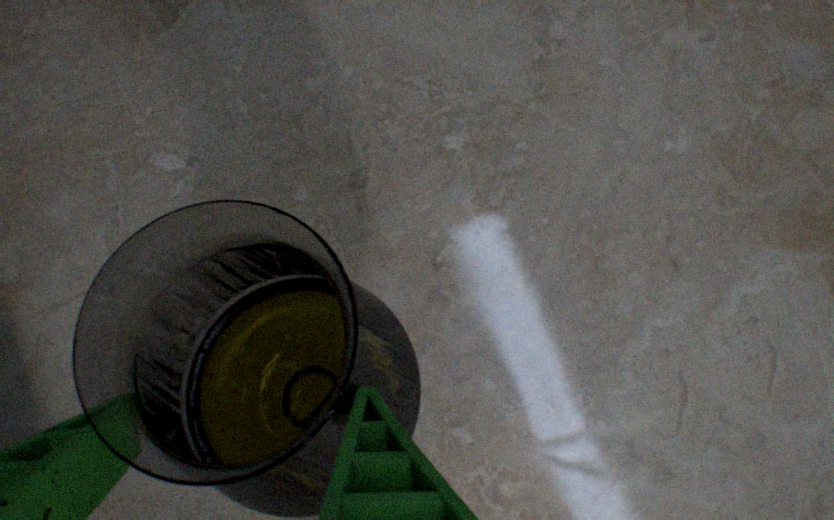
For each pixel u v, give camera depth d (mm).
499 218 267
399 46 293
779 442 236
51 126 294
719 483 234
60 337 266
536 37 289
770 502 231
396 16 298
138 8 309
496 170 273
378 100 286
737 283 253
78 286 272
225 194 279
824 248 254
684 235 260
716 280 254
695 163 268
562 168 271
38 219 282
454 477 240
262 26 301
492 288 259
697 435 239
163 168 284
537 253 262
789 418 238
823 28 281
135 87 297
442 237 266
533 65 286
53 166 288
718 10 287
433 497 96
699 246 258
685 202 263
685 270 256
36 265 276
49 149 291
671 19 287
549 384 247
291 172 279
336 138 282
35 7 313
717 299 252
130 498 246
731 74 278
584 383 246
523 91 282
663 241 260
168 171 284
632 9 290
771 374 243
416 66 290
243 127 287
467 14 295
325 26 299
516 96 282
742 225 259
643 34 286
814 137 267
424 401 249
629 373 246
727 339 247
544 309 255
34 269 275
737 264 255
